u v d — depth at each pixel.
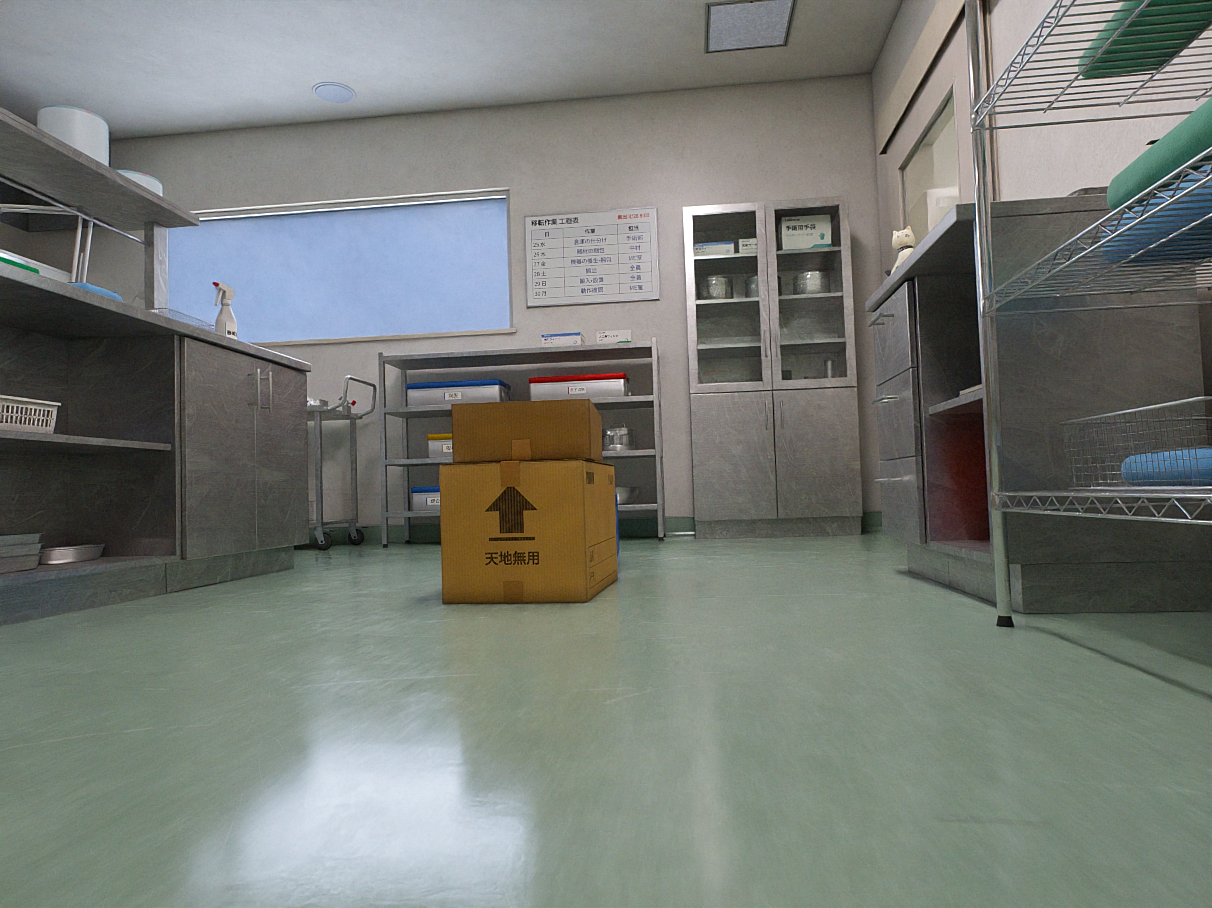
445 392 4.513
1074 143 2.314
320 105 4.860
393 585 2.487
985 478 2.028
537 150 4.902
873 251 4.648
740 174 4.754
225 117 4.972
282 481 3.061
